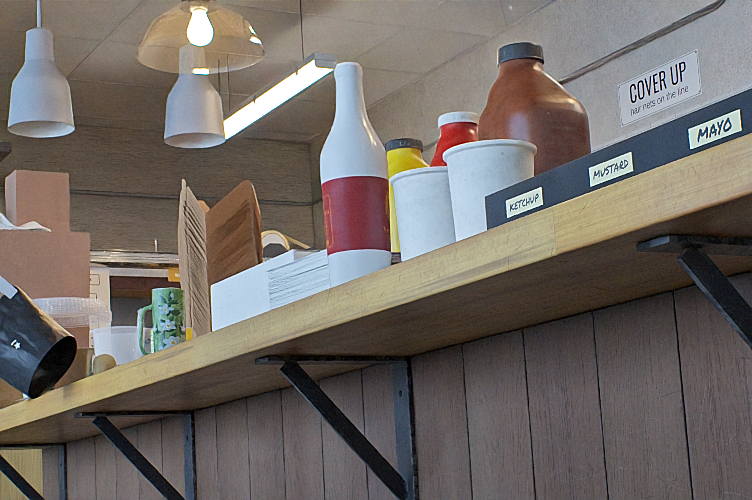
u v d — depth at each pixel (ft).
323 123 27.205
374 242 5.712
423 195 5.578
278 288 6.317
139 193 26.560
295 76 20.253
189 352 6.843
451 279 4.798
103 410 8.688
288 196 28.071
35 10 20.557
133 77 23.818
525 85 5.756
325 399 6.543
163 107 25.594
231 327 6.410
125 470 10.143
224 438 8.610
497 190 5.208
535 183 4.682
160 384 7.360
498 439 6.047
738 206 3.728
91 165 26.343
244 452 8.345
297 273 6.167
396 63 23.875
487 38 22.836
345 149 5.761
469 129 6.335
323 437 7.467
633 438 5.274
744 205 3.719
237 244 9.576
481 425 6.164
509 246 4.503
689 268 4.140
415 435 6.647
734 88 17.945
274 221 27.834
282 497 7.875
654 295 5.201
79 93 24.511
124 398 8.003
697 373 4.984
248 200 9.652
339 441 7.309
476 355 6.218
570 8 21.018
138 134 26.874
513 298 5.104
